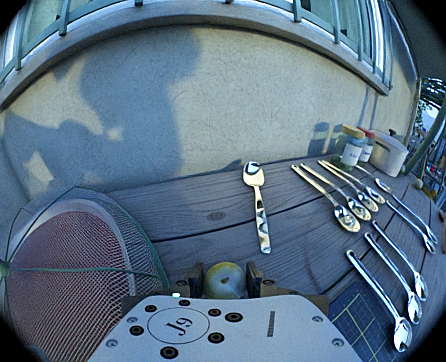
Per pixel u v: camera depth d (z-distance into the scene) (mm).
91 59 137
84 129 202
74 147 209
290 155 394
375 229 166
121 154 259
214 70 225
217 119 282
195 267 119
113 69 167
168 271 150
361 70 239
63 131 181
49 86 116
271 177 311
